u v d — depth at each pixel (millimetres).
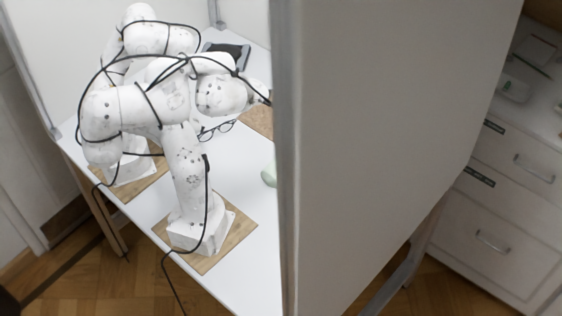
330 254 765
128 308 1903
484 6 743
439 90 769
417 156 868
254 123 1488
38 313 1875
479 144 1425
